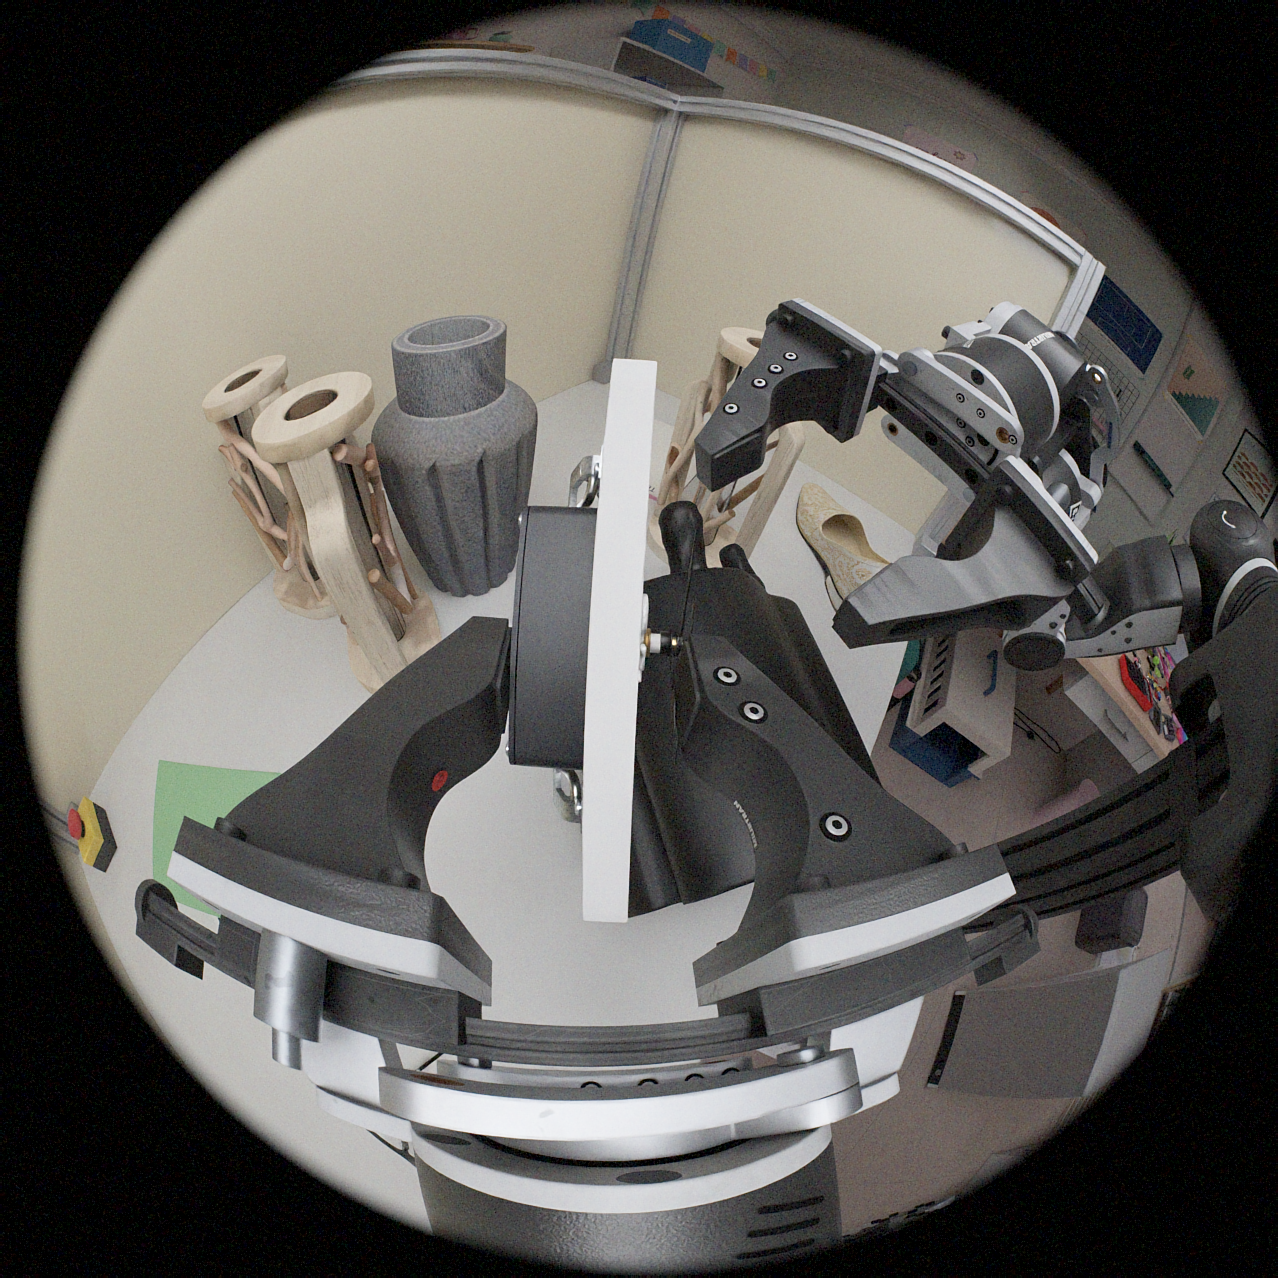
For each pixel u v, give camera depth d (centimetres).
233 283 18.8
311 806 5.1
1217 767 8.7
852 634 11.4
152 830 24.0
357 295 34.6
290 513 33.5
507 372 66.5
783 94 107.8
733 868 24.3
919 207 36.8
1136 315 85.5
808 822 6.8
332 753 6.0
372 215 27.1
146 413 18.1
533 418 38.3
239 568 41.8
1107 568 22.5
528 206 43.0
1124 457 147.2
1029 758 143.3
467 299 49.0
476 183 33.7
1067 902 19.1
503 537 45.0
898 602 10.4
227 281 17.9
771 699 9.2
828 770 7.8
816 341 13.6
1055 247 25.2
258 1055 15.3
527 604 9.3
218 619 41.4
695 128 41.6
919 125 86.6
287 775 5.3
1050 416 11.9
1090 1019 34.1
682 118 39.8
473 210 37.3
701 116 38.9
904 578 10.5
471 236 40.8
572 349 75.7
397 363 28.4
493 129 26.9
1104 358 123.7
